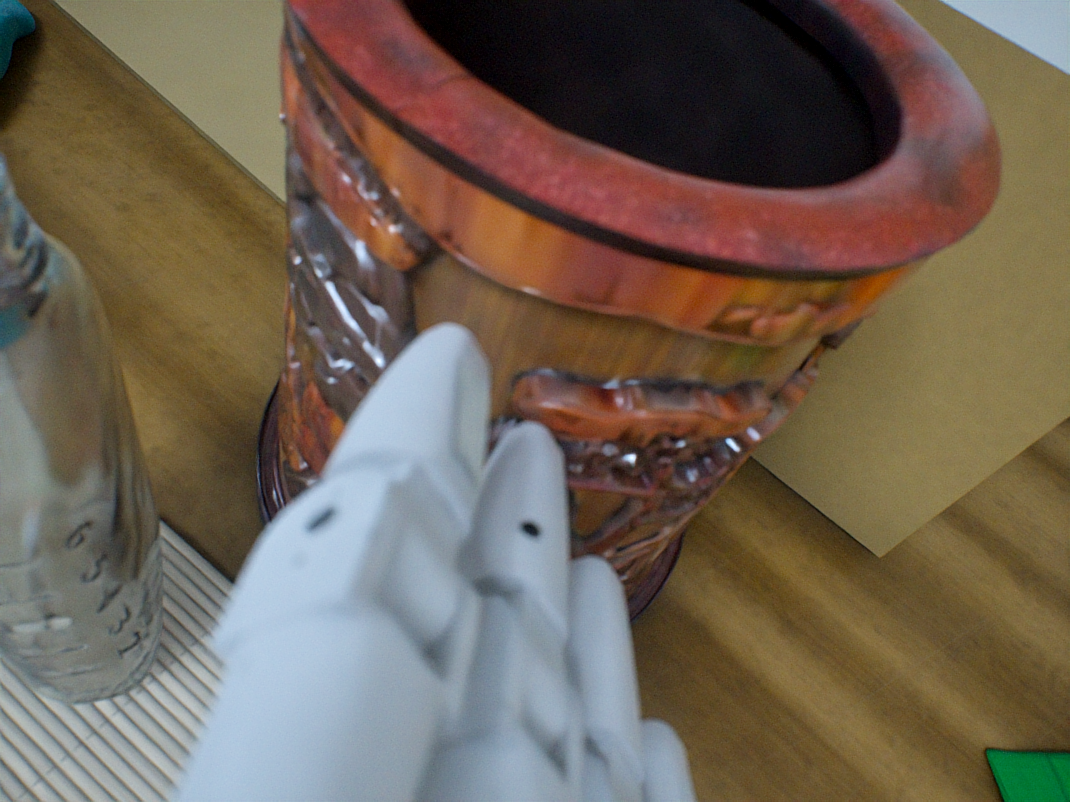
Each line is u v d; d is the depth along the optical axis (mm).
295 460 184
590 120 196
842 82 154
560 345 113
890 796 222
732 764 215
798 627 247
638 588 219
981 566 283
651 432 122
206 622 196
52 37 322
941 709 243
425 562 57
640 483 141
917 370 226
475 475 70
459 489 67
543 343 113
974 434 225
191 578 202
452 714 53
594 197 88
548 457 97
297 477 184
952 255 206
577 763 69
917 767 229
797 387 152
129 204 279
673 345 112
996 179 119
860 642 250
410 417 68
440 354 80
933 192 109
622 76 186
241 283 271
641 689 221
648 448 130
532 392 117
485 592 77
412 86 92
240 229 286
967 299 209
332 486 61
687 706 221
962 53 185
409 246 106
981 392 218
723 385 125
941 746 236
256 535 218
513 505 85
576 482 135
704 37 173
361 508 55
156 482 219
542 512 86
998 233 197
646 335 110
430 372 76
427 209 98
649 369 116
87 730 176
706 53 175
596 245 92
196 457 227
